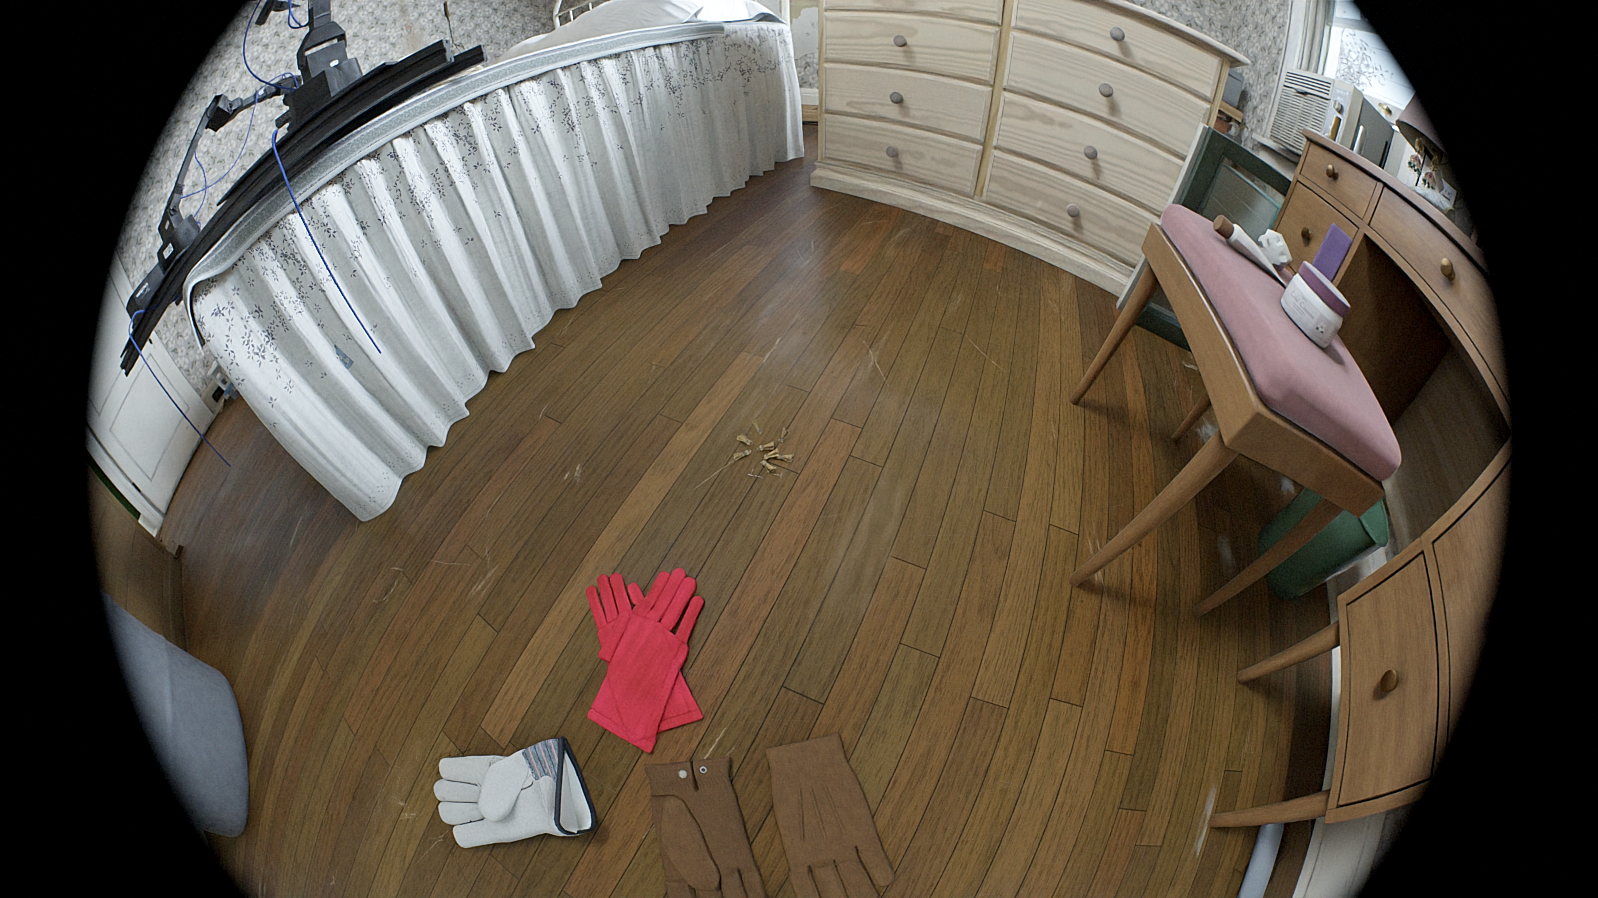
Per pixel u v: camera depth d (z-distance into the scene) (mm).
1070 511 624
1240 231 298
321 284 381
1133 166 749
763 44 1157
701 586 572
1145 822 318
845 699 481
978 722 451
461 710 436
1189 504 615
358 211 410
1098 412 751
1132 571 553
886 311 928
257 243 238
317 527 594
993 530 612
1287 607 454
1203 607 470
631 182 981
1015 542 598
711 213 1282
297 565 529
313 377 430
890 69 954
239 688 296
